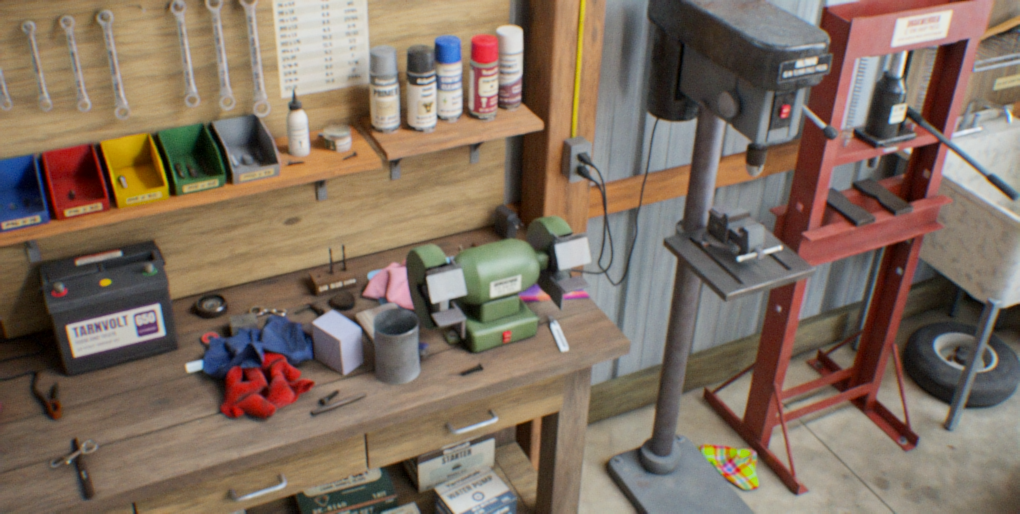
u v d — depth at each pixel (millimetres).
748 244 2583
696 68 2553
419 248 2294
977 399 3590
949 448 3459
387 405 2240
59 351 2265
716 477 3264
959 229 3283
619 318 3384
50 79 2127
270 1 2254
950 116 2971
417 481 2956
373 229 2687
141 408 2207
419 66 2343
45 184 2226
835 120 2759
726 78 2452
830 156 2824
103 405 2211
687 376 3616
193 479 2071
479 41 2401
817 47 2269
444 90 2442
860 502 3247
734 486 3295
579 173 2653
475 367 2335
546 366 2364
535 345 2427
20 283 2326
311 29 2330
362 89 2465
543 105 2616
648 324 3442
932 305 4095
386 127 2417
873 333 3518
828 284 3797
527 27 2645
